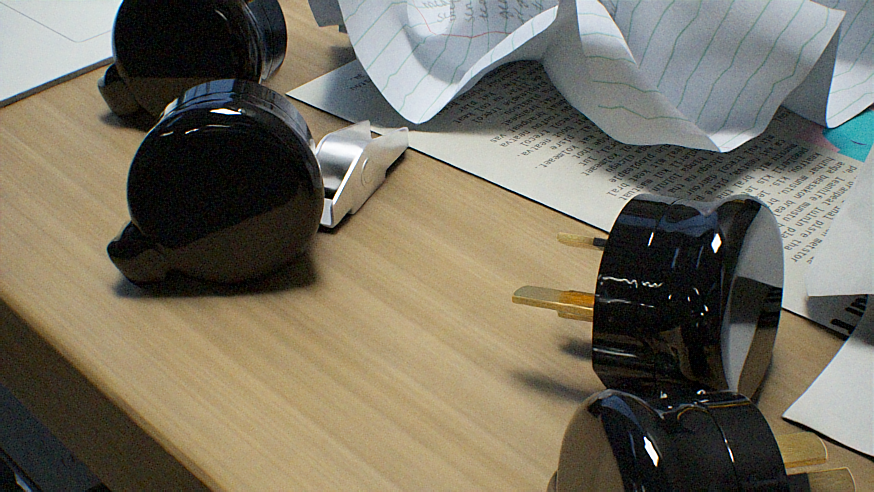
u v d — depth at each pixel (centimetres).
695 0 36.7
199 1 38.4
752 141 39.3
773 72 36.8
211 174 32.9
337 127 40.6
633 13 37.6
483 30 41.6
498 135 39.8
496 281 34.4
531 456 29.5
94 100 42.3
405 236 36.1
